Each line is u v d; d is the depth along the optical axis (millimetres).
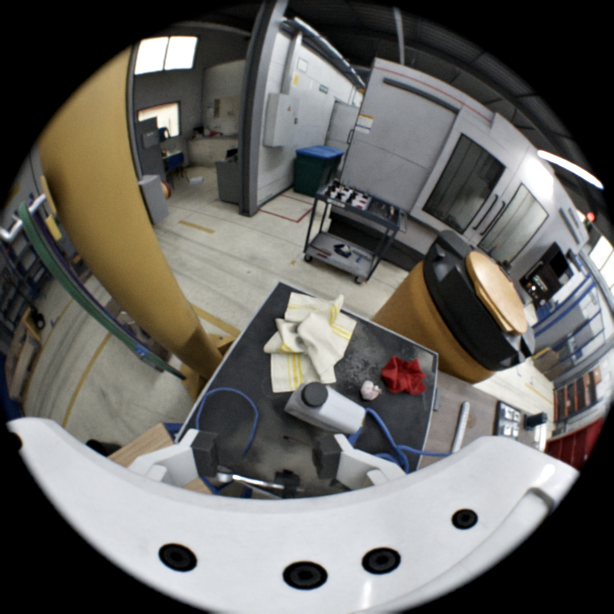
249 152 1847
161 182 380
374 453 434
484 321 563
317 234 2361
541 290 1138
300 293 700
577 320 970
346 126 3042
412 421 497
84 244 212
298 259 2240
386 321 1244
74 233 177
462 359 735
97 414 869
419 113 917
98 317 260
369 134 1326
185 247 2087
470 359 700
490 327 545
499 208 1137
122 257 311
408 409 520
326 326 594
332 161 2911
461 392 695
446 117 806
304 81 1469
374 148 1432
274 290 689
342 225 2380
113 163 165
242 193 2390
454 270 671
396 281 2345
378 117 1136
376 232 2220
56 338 992
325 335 564
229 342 1479
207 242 2185
